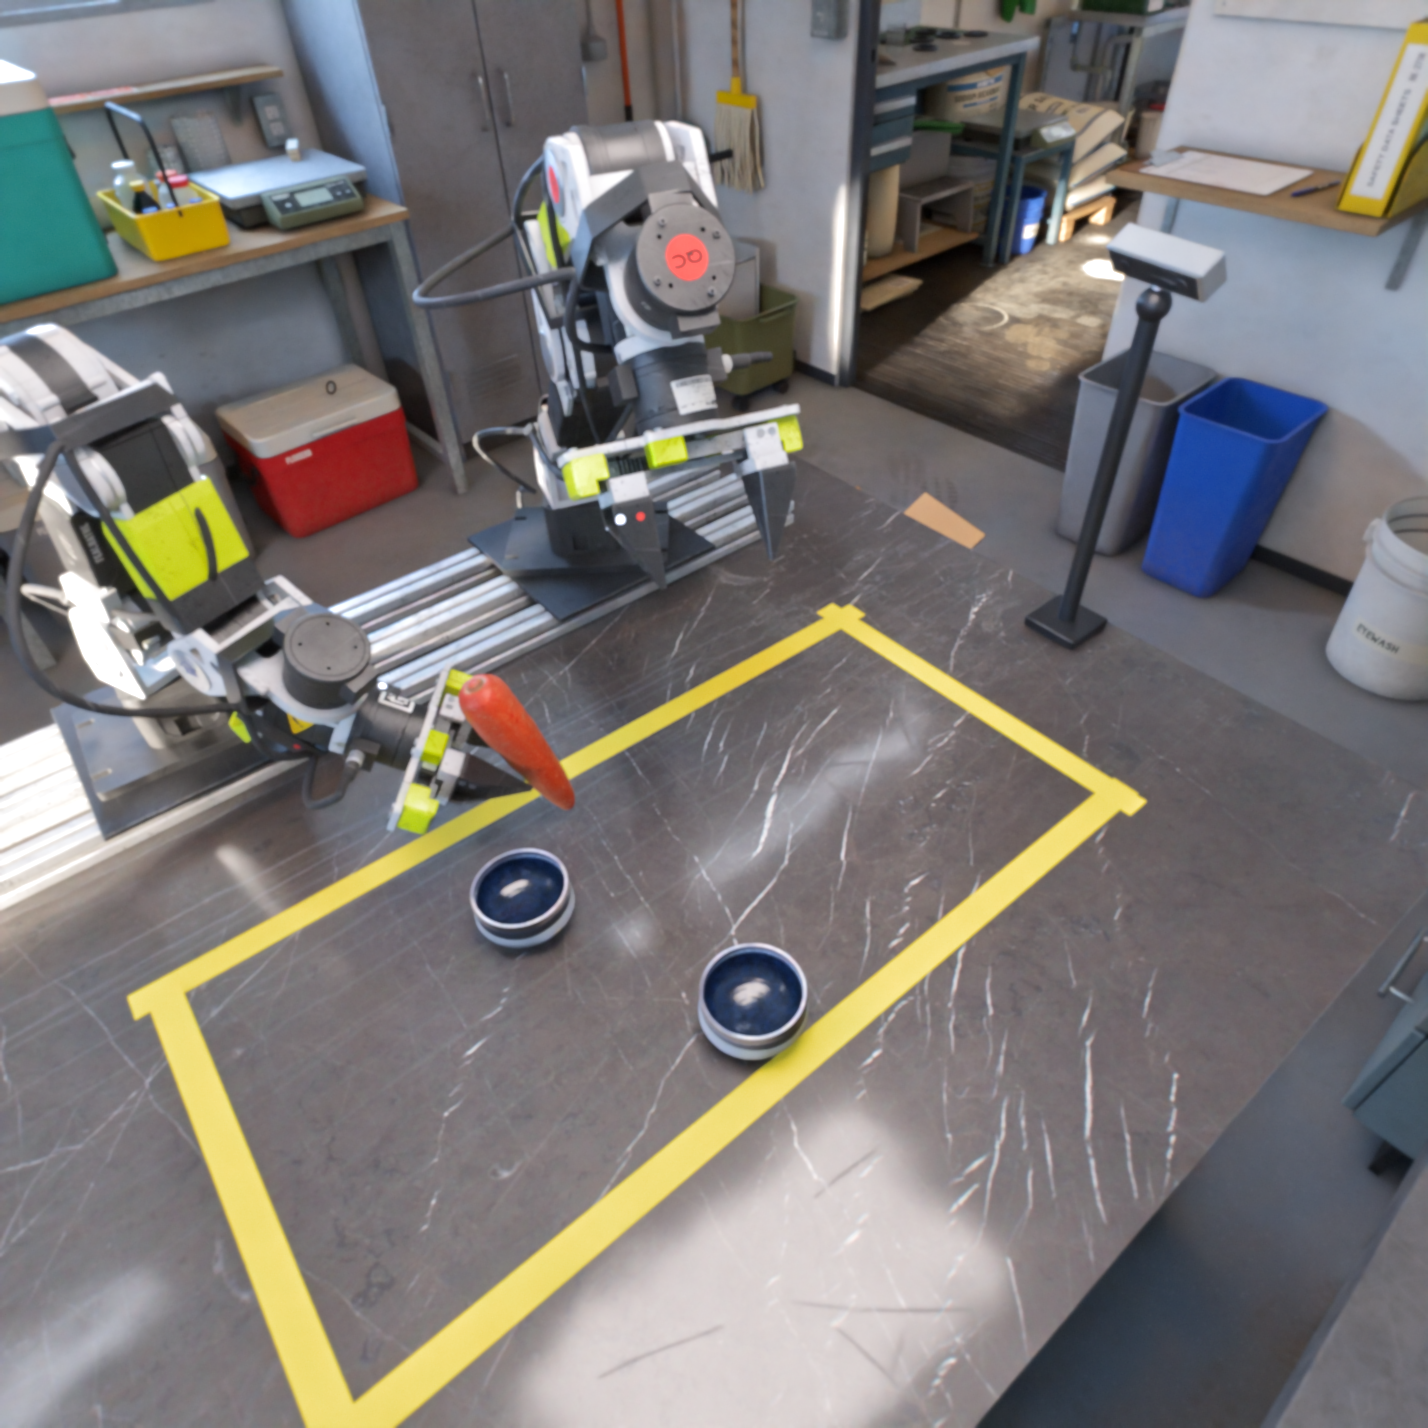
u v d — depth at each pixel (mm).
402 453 2886
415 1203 585
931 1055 642
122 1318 545
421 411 3179
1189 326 2382
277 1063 656
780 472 611
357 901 755
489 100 2567
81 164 2437
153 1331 540
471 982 697
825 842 780
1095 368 2399
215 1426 506
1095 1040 646
